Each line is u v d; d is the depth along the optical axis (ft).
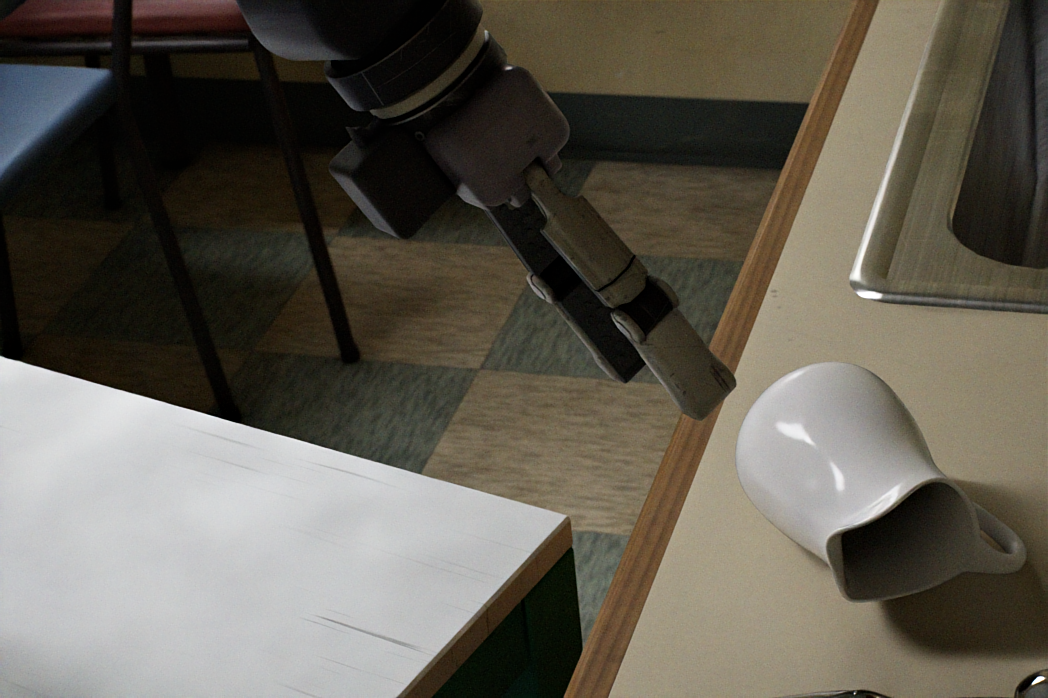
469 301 9.483
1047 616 2.713
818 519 2.706
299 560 3.058
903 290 3.375
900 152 3.760
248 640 2.918
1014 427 3.062
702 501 2.986
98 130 10.312
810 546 2.751
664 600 2.813
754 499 2.828
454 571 3.003
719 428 3.130
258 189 10.576
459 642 2.891
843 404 2.750
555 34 10.222
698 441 3.108
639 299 2.045
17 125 7.694
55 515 3.207
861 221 3.597
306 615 2.952
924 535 2.791
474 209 10.190
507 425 8.642
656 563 2.880
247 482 3.232
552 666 3.137
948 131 3.821
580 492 8.215
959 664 2.654
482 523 3.090
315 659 2.872
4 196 7.396
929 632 2.709
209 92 10.942
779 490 2.760
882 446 2.705
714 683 2.668
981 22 4.191
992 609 2.735
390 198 1.991
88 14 8.565
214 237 10.204
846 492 2.676
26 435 3.398
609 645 2.748
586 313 2.217
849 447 2.708
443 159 1.970
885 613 2.749
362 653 2.873
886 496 2.633
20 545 3.151
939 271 3.423
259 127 10.967
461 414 8.740
